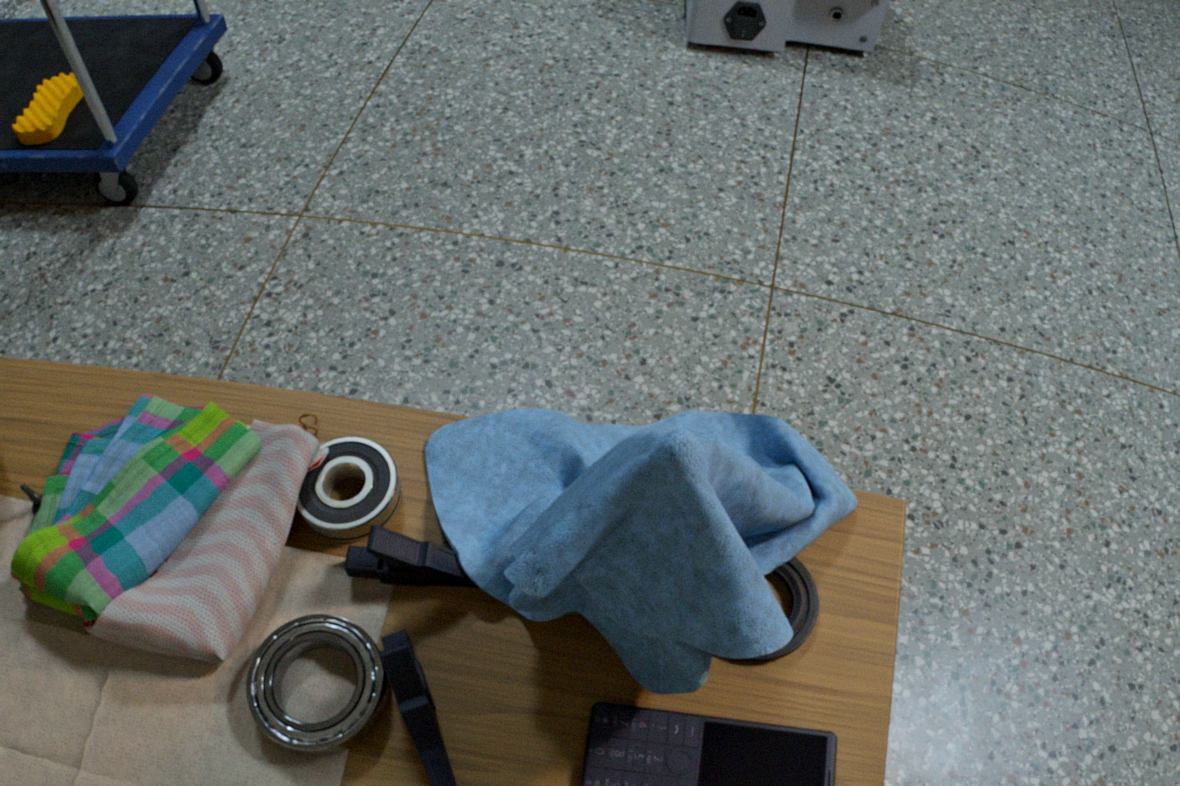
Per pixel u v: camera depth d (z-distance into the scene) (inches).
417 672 17.06
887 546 20.44
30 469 18.62
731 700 18.81
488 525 19.26
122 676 17.32
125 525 16.94
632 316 57.99
